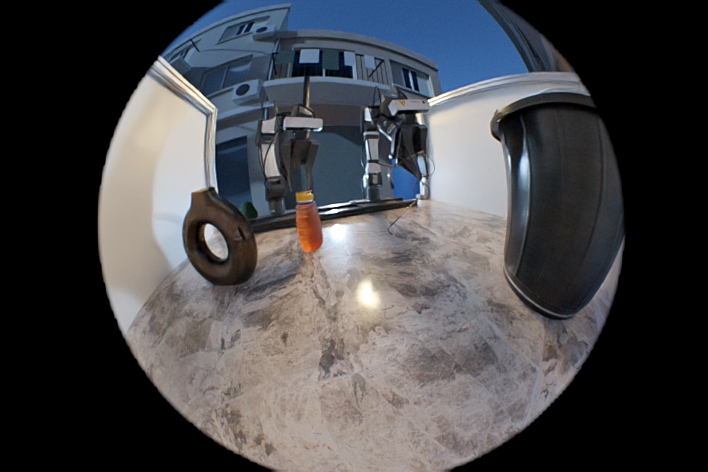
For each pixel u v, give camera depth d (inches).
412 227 18.36
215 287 7.51
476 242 12.63
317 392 2.81
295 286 8.91
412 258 11.53
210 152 16.58
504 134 5.04
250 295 7.56
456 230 16.18
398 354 4.40
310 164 13.95
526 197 4.43
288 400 2.22
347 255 12.81
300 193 12.41
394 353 4.47
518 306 4.45
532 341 2.14
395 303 7.28
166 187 7.39
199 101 8.47
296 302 7.51
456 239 13.89
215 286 7.61
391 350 4.63
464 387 2.16
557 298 2.14
